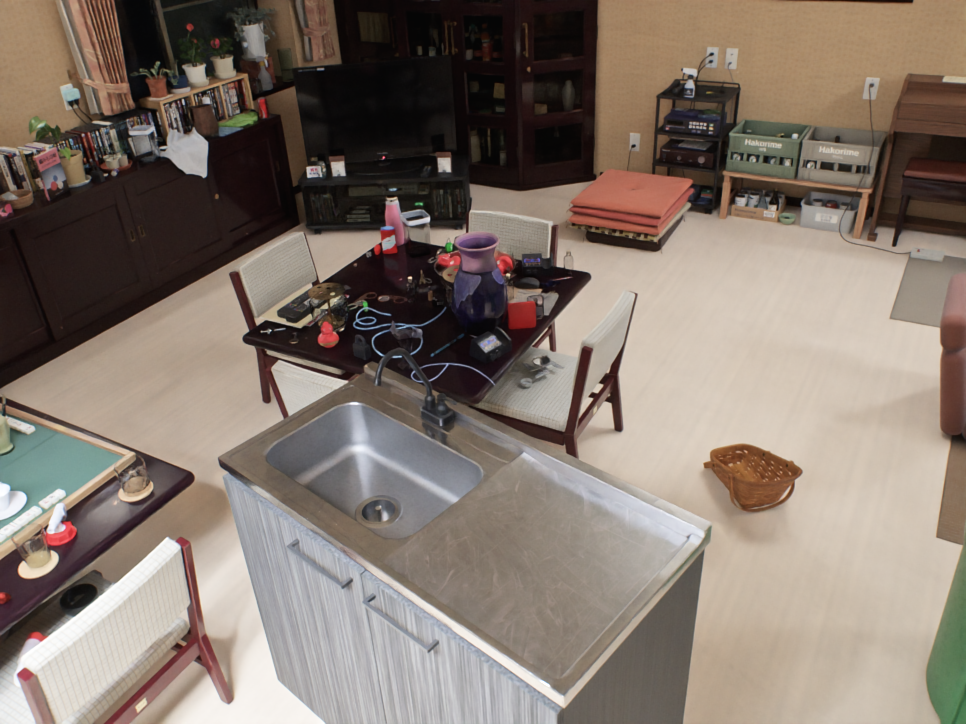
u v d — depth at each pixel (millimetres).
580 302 4359
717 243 4896
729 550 2801
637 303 4317
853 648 2446
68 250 4086
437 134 5179
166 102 4614
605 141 5753
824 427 3347
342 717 2096
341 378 3380
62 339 4149
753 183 5378
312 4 5470
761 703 2307
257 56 5430
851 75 4797
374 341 2965
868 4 4589
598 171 5890
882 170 4650
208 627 2635
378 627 1709
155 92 4616
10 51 4019
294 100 5760
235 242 5065
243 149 4964
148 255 4493
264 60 5416
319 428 2063
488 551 1645
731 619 2556
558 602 1525
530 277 3261
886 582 2651
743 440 3302
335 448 2130
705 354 3861
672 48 5226
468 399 2639
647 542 1643
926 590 2616
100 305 4302
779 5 4810
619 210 4742
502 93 5590
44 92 4208
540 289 3235
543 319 3038
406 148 5194
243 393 3780
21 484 2356
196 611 2191
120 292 4391
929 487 3017
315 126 5050
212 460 3369
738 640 2489
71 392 3863
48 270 4018
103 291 4311
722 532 2874
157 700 2416
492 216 3739
